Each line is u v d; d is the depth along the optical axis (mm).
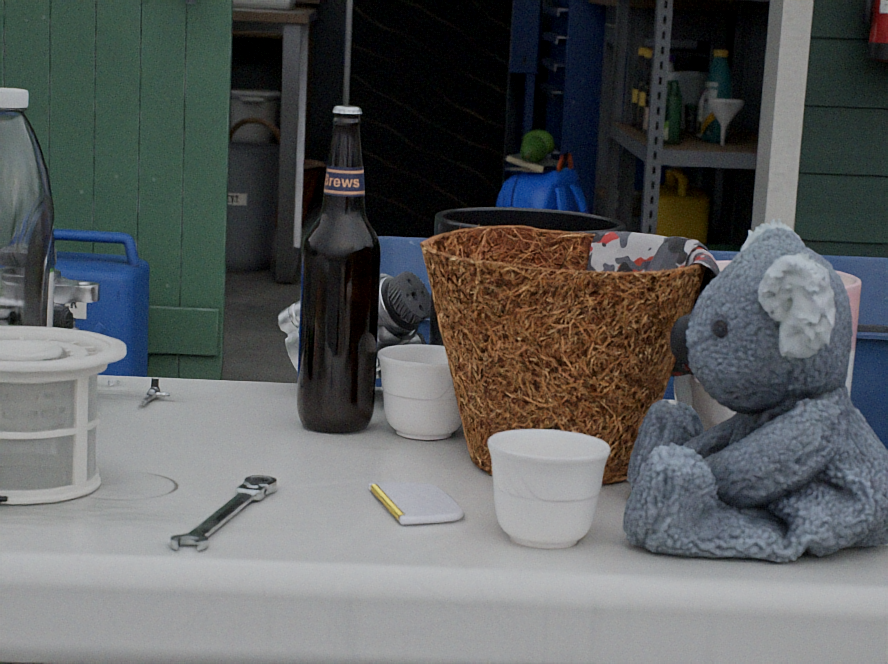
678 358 1259
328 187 1474
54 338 1340
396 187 6595
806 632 1171
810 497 1220
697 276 1356
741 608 1169
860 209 4300
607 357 1327
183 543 1187
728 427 1295
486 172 6753
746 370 1224
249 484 1304
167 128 4166
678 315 1352
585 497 1211
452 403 1474
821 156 4277
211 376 4261
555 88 7151
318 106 8048
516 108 8074
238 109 7638
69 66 4137
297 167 6554
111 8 4120
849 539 1218
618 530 1270
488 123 6723
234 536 1214
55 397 1258
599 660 1170
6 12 4115
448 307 1358
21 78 4139
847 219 4303
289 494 1316
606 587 1168
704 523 1211
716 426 1302
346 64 6448
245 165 6115
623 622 1167
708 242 6189
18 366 1226
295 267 6247
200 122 4166
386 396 1486
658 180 5166
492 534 1246
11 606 1154
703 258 1363
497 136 6749
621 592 1167
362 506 1295
